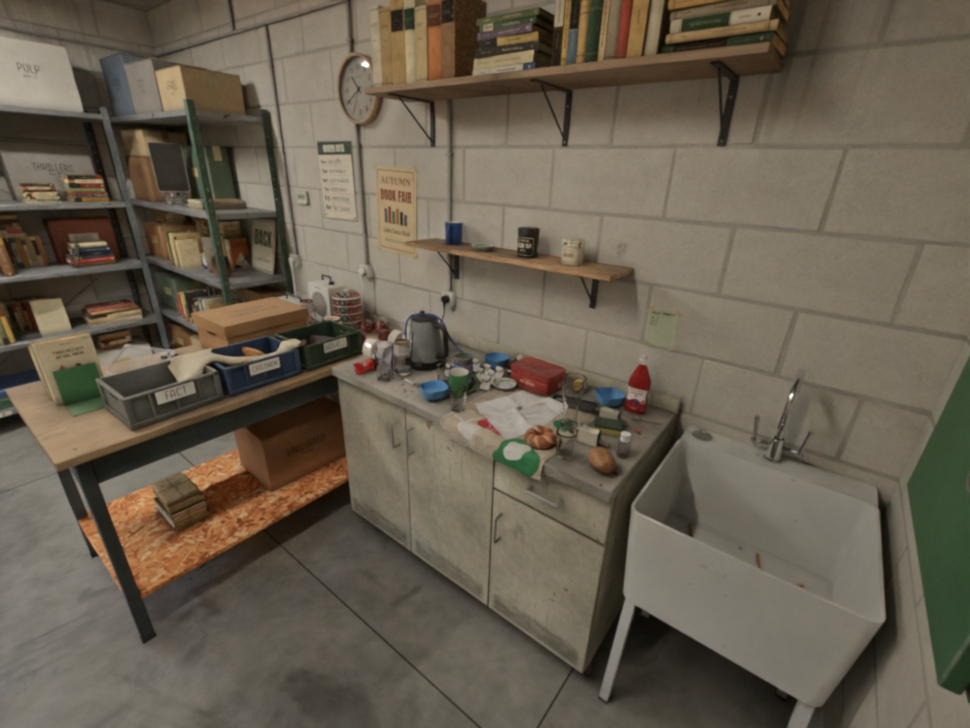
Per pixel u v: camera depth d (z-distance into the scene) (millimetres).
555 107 1640
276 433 2131
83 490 1427
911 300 1204
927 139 1102
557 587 1508
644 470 1481
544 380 1735
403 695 1572
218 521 2002
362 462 2066
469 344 2210
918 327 1213
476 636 1781
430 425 1674
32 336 2996
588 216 1685
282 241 2979
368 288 2625
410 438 1777
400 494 1945
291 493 2190
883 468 1353
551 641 1611
